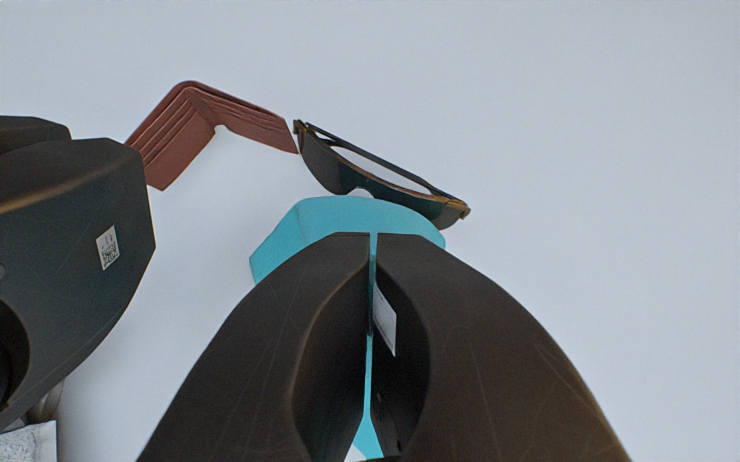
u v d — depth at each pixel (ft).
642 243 0.898
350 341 0.282
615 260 0.885
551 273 0.871
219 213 0.870
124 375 0.781
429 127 0.945
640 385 0.821
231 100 0.756
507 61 1.001
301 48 0.983
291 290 0.225
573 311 0.853
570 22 1.040
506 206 0.905
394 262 0.274
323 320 0.216
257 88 0.950
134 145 0.712
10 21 0.964
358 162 0.915
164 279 0.830
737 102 1.003
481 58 1.000
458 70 0.988
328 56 0.981
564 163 0.938
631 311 0.859
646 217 0.914
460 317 0.202
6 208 0.282
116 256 0.432
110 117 0.914
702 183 0.942
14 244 0.297
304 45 0.986
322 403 0.242
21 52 0.945
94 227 0.379
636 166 0.945
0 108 0.907
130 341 0.797
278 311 0.203
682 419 0.808
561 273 0.872
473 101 0.968
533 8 1.046
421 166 0.920
